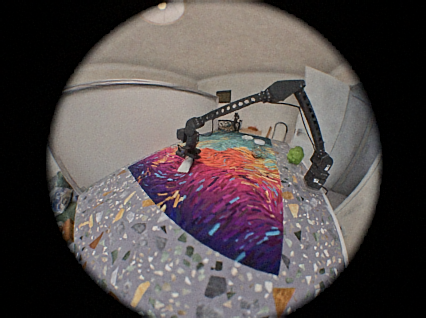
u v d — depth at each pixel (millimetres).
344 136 655
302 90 176
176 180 400
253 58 1010
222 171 470
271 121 2037
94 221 142
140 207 254
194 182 393
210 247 175
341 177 868
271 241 173
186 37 561
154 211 252
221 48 845
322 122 710
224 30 466
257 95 251
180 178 414
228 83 2075
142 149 597
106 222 163
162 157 606
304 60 562
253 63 1178
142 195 303
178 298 63
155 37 423
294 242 152
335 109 518
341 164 826
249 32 443
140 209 248
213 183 391
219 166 511
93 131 252
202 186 373
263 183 385
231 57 1087
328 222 157
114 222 176
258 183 386
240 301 61
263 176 430
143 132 565
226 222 239
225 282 102
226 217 253
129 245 137
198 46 785
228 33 514
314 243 125
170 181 392
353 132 501
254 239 187
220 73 1846
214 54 1020
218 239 194
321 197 262
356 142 500
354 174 638
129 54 521
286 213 241
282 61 840
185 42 659
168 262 131
